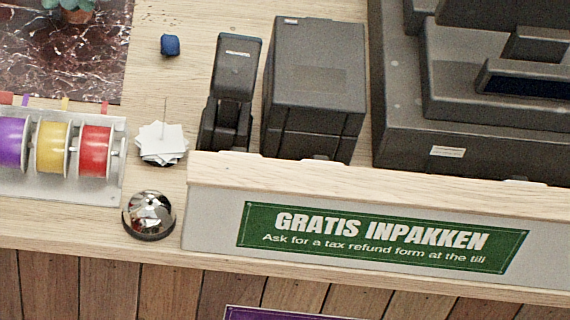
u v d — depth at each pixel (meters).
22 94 1.806
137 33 1.899
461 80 1.642
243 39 1.648
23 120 1.644
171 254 1.643
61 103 1.802
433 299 1.727
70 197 1.684
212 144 1.714
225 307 1.818
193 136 1.768
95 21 1.908
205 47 1.883
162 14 1.926
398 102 1.680
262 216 1.544
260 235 1.583
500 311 1.734
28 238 1.650
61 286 1.821
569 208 1.476
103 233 1.654
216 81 1.615
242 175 1.495
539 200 1.483
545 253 1.542
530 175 1.710
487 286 1.619
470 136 1.652
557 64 1.573
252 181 1.489
